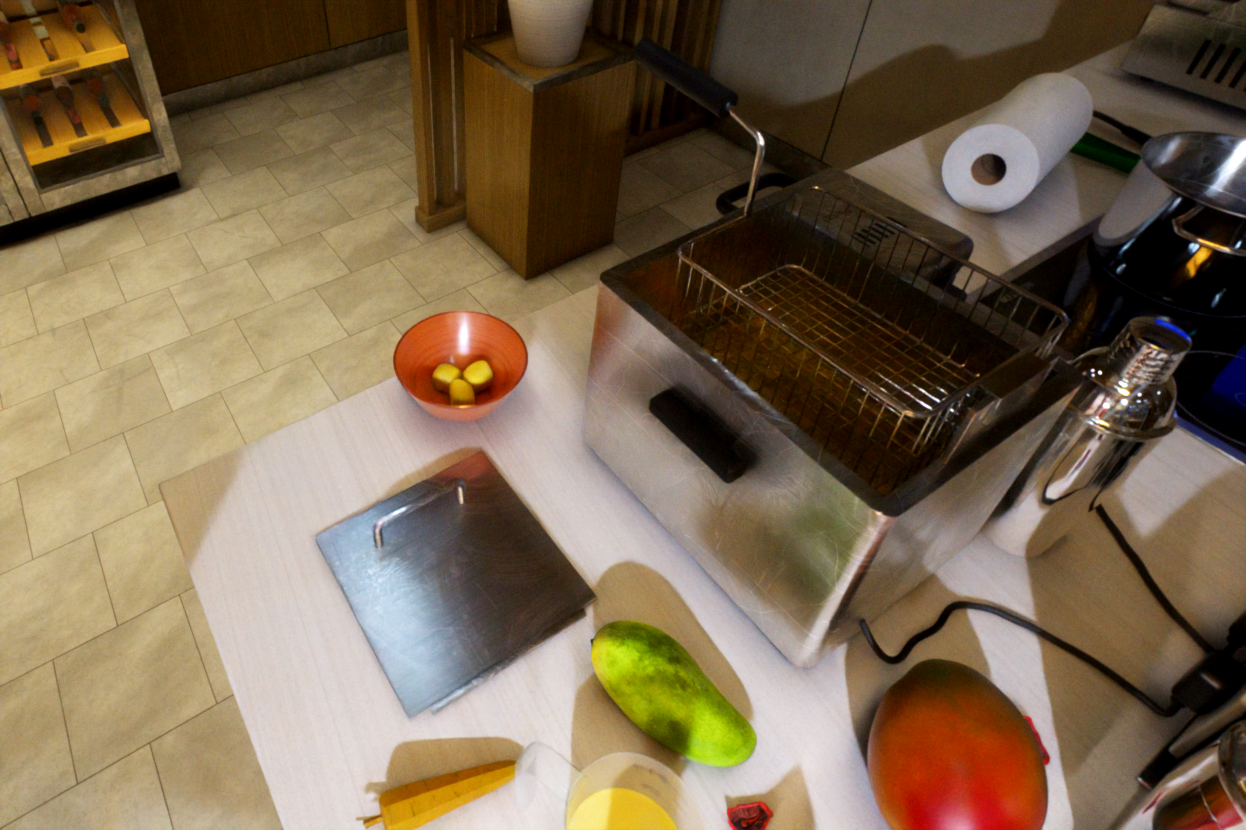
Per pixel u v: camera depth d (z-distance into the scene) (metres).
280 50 3.725
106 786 1.520
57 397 2.310
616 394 0.744
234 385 2.315
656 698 0.597
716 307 0.826
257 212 3.000
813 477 0.551
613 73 2.309
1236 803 0.420
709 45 3.114
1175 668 0.651
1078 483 0.646
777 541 0.611
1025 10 2.149
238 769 1.533
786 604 0.629
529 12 2.199
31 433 2.209
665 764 0.614
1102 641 0.670
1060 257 1.051
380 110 3.586
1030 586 0.710
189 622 1.765
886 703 0.578
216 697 1.638
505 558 0.747
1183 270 0.940
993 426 0.547
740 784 0.601
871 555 0.538
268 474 0.841
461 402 0.864
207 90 3.647
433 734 0.638
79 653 1.722
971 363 0.656
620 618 0.704
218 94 3.685
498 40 2.473
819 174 1.017
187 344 2.458
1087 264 1.038
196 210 3.028
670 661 0.612
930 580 0.719
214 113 3.635
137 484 2.060
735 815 0.581
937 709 0.543
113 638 1.745
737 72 3.087
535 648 0.682
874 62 2.580
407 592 0.725
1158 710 0.622
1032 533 0.705
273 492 0.824
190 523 0.799
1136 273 0.983
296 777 0.618
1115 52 1.509
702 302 0.805
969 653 0.668
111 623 1.772
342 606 0.724
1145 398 0.593
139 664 1.698
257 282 2.677
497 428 0.875
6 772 1.547
